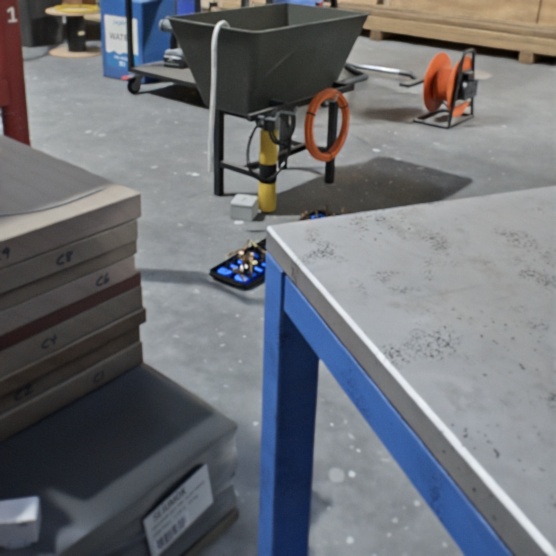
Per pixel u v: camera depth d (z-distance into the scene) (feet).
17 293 2.857
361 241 1.295
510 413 0.856
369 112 10.584
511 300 1.112
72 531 2.577
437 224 1.378
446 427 0.829
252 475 3.687
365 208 7.103
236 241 6.297
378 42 16.494
